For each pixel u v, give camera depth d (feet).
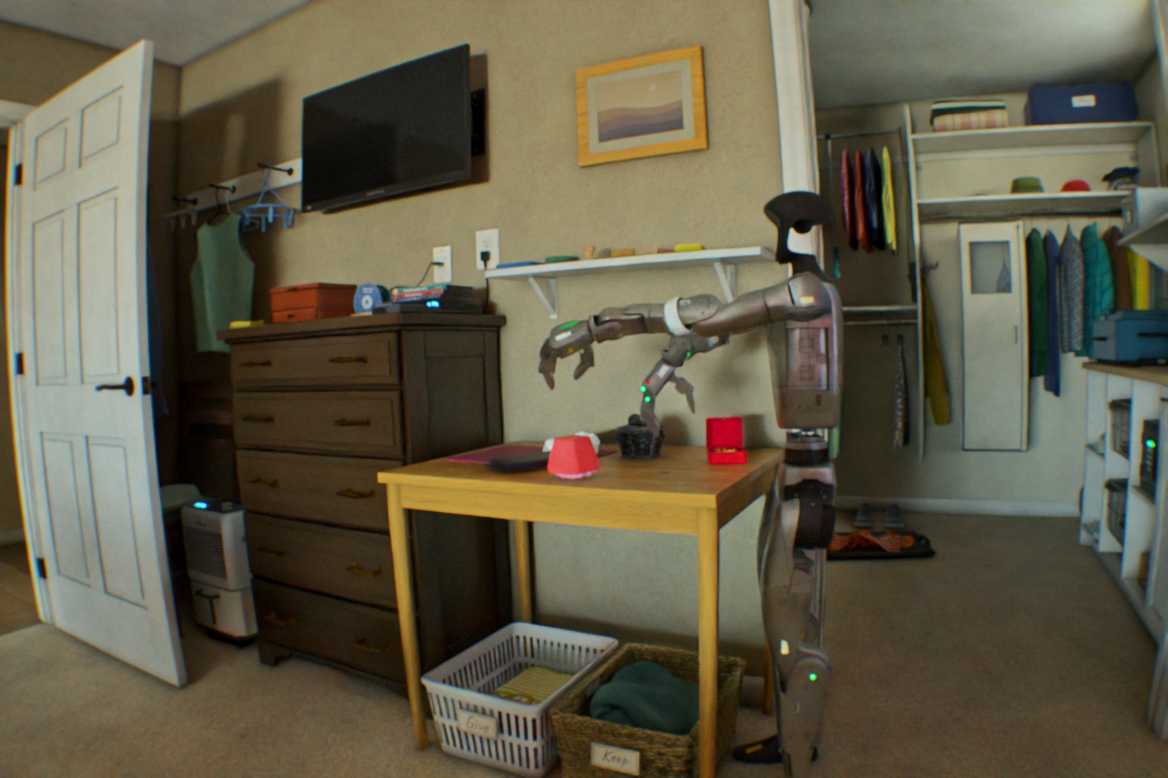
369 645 6.331
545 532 7.121
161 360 8.992
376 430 6.037
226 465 9.439
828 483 4.517
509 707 5.101
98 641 7.174
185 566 8.619
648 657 6.056
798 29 5.601
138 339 6.174
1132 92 9.678
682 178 6.195
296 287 7.260
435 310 6.175
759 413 6.066
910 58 10.437
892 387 13.172
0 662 6.591
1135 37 8.629
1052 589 8.328
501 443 7.269
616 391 6.651
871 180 11.521
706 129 6.016
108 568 6.855
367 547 6.212
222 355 9.290
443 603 6.362
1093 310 10.061
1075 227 11.374
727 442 5.505
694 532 4.361
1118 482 8.541
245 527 7.049
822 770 5.044
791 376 4.419
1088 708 5.339
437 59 6.741
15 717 5.461
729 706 5.313
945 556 10.206
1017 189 11.060
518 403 7.139
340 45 7.928
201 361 9.540
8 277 7.678
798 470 4.548
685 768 4.529
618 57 6.359
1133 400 7.305
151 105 9.106
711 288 6.167
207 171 9.243
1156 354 7.865
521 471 5.264
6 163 11.444
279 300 7.400
